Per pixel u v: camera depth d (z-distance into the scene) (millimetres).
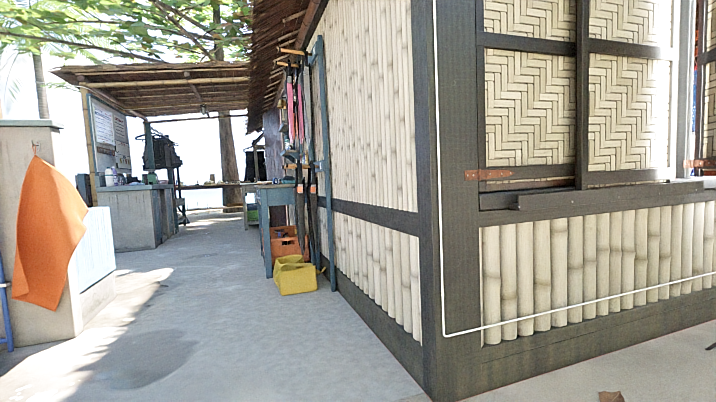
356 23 1619
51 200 1676
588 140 1226
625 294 1405
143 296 2426
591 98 1236
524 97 1193
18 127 1658
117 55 8122
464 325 1143
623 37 1275
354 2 1622
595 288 1363
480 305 1162
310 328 1773
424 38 1040
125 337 1773
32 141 1638
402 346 1365
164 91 5144
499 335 1208
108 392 1300
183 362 1494
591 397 1143
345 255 2140
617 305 1414
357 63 1643
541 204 1152
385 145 1408
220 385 1310
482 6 1095
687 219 1549
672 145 1390
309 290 2351
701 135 1465
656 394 1142
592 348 1367
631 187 1302
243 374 1378
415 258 1226
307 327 1787
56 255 1696
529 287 1242
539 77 1212
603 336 1385
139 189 4131
